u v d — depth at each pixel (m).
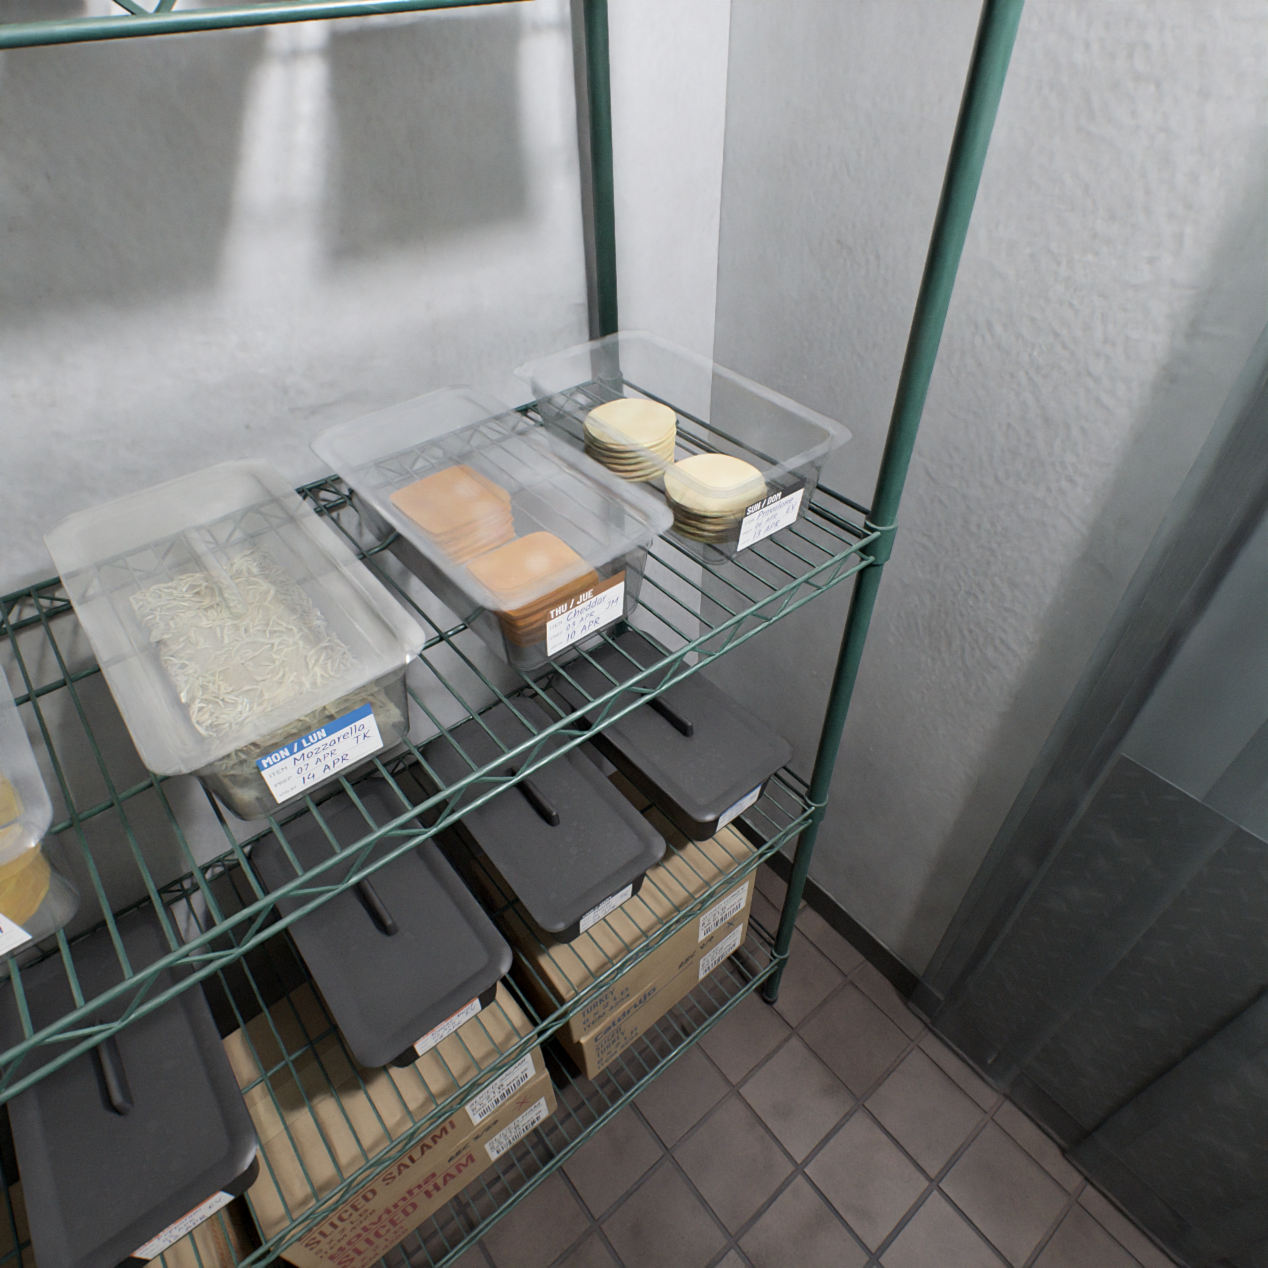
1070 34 0.659
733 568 1.368
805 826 1.098
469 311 0.884
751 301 1.064
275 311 0.756
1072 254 0.732
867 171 0.853
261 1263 0.752
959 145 0.553
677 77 0.895
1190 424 0.719
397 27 0.698
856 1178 1.325
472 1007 0.854
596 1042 1.183
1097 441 0.790
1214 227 0.642
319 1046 1.018
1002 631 0.984
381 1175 0.949
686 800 0.971
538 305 0.936
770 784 1.599
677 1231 1.277
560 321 0.967
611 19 0.813
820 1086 1.428
